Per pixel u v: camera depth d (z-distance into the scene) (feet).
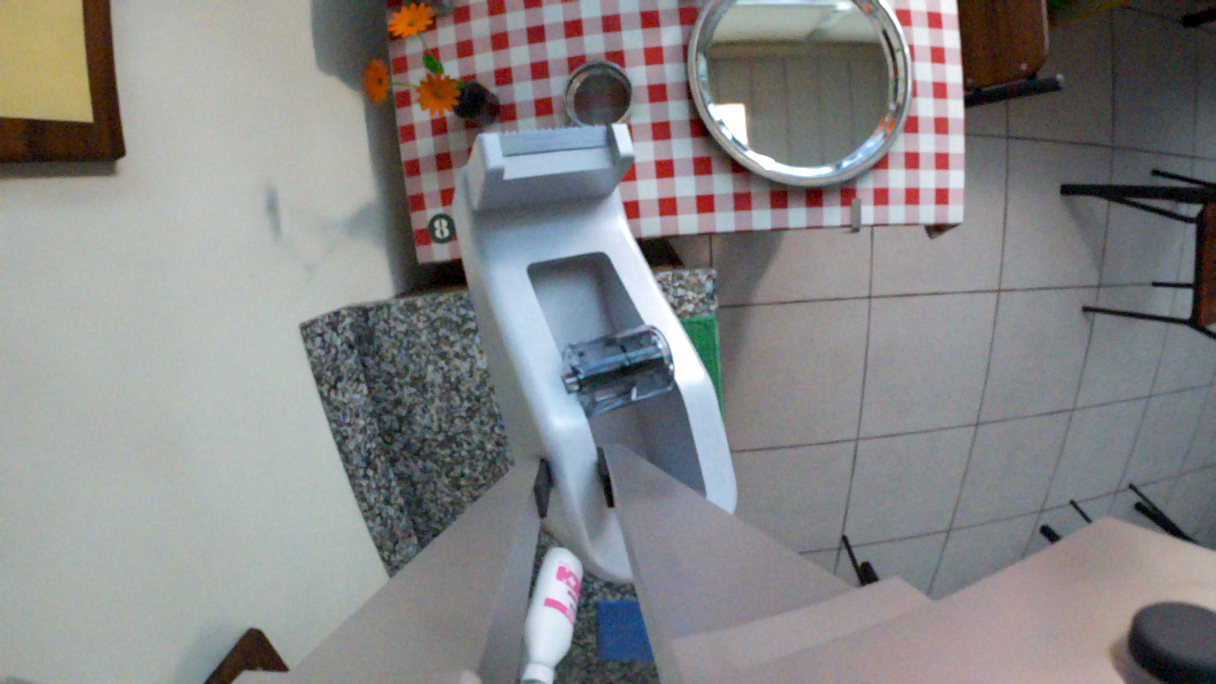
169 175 0.923
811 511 5.221
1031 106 3.555
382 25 1.959
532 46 1.703
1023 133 3.658
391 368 1.750
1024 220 3.944
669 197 1.879
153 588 0.788
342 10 1.623
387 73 2.050
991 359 4.463
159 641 0.764
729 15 1.611
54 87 0.550
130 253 0.823
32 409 0.576
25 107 0.499
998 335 4.369
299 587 1.303
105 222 0.750
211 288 1.088
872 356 4.555
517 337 0.483
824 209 1.845
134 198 0.824
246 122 1.187
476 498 1.926
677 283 1.575
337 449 1.636
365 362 1.750
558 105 1.781
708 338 1.626
